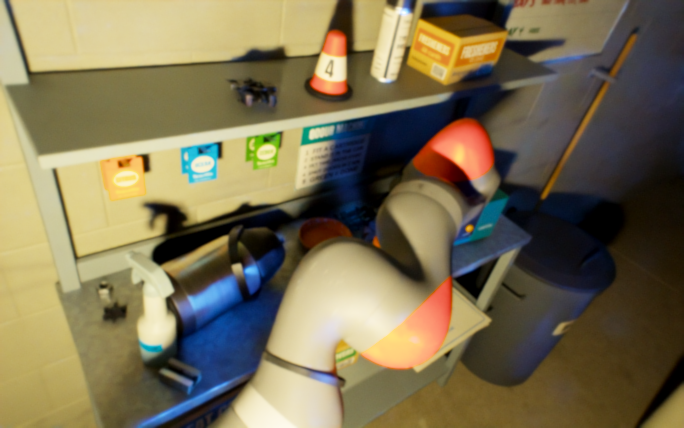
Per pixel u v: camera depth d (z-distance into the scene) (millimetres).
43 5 791
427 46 1143
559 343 2434
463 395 2093
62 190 988
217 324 1083
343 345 1410
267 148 1081
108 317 1045
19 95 764
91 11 832
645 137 3044
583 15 1739
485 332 2033
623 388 2287
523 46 1633
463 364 2213
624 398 2244
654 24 2151
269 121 848
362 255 625
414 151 1649
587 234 1977
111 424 879
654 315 2731
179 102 841
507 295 1874
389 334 603
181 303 949
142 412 904
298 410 558
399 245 724
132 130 744
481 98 1698
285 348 587
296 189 1390
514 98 1832
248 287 1066
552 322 1857
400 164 1645
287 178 1351
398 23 1013
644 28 2118
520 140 2072
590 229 3313
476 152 864
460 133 864
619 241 3258
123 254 1133
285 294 635
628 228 3406
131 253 862
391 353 615
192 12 929
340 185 1515
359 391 1859
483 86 1176
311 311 596
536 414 2088
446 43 1103
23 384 1241
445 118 1640
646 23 2100
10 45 757
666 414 1817
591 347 2453
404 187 778
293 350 582
